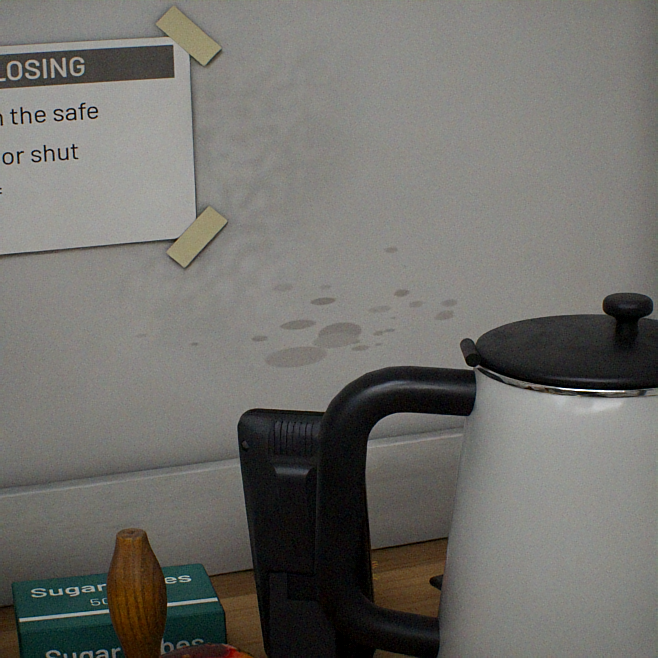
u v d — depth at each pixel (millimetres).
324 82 903
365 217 935
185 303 909
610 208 996
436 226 954
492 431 677
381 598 906
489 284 978
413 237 950
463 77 934
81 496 898
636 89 979
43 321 880
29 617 778
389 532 979
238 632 863
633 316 683
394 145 930
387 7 904
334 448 701
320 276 935
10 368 881
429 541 993
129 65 856
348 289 944
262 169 904
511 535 672
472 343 704
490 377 678
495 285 980
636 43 971
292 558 771
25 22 831
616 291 1014
